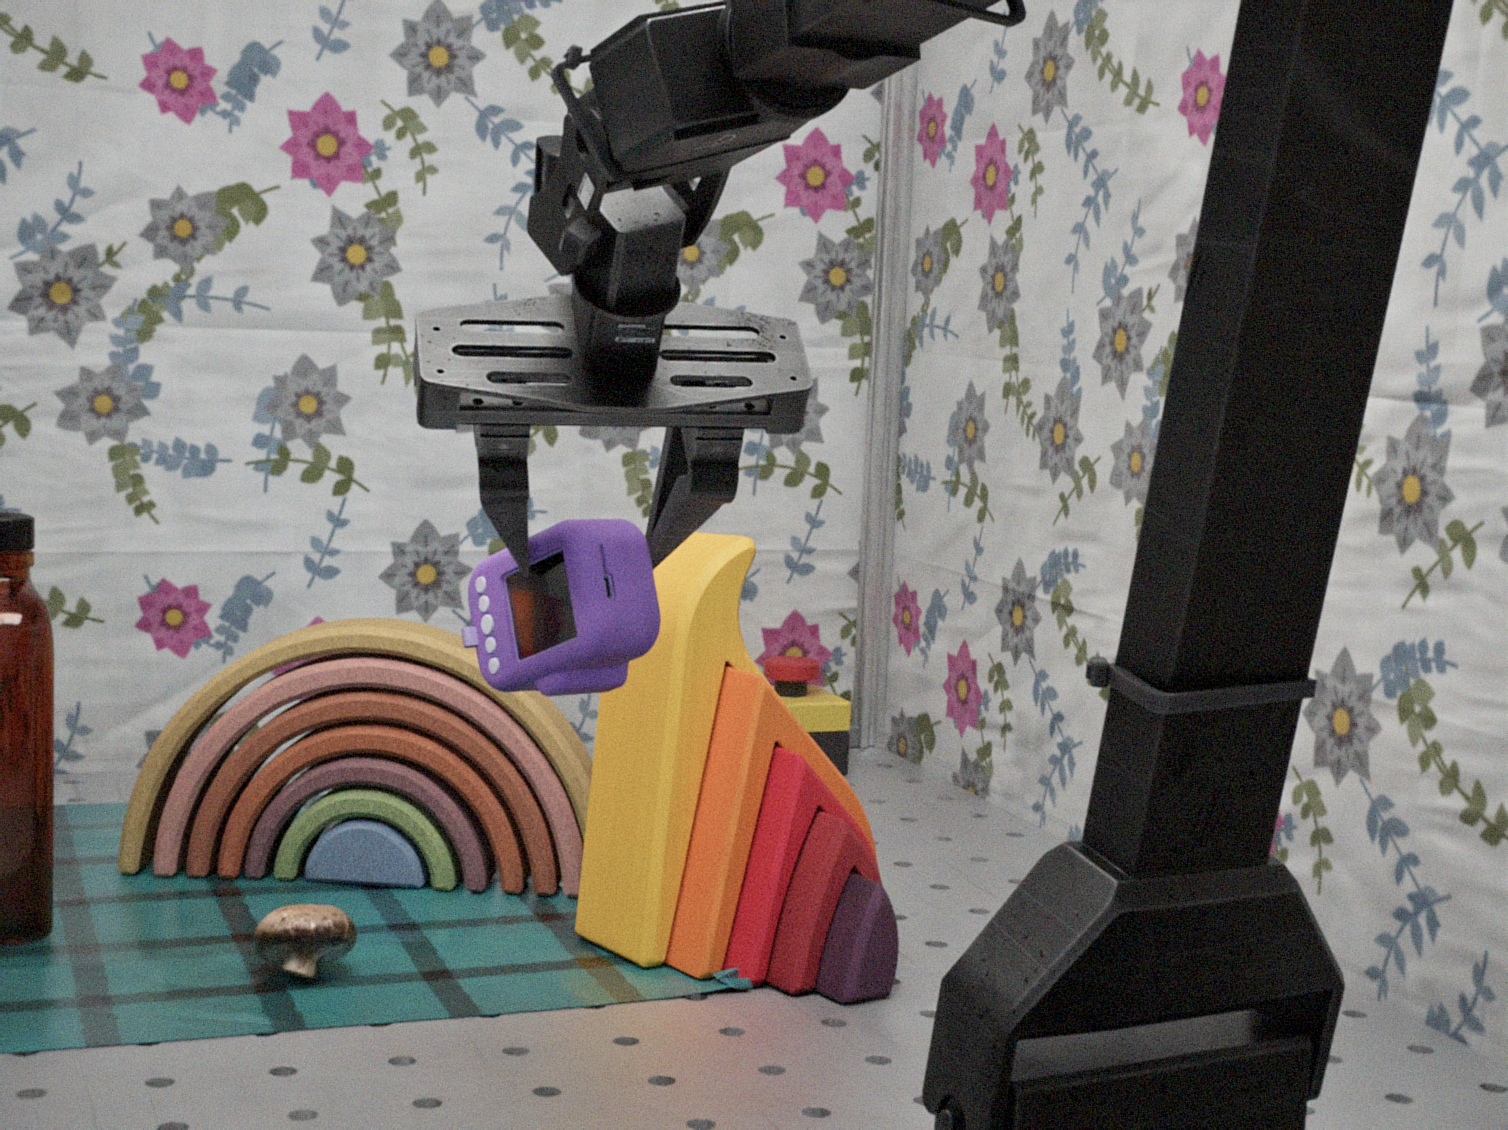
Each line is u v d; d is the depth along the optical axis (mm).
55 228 1421
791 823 1076
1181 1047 525
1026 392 1448
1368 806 1109
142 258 1443
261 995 1036
